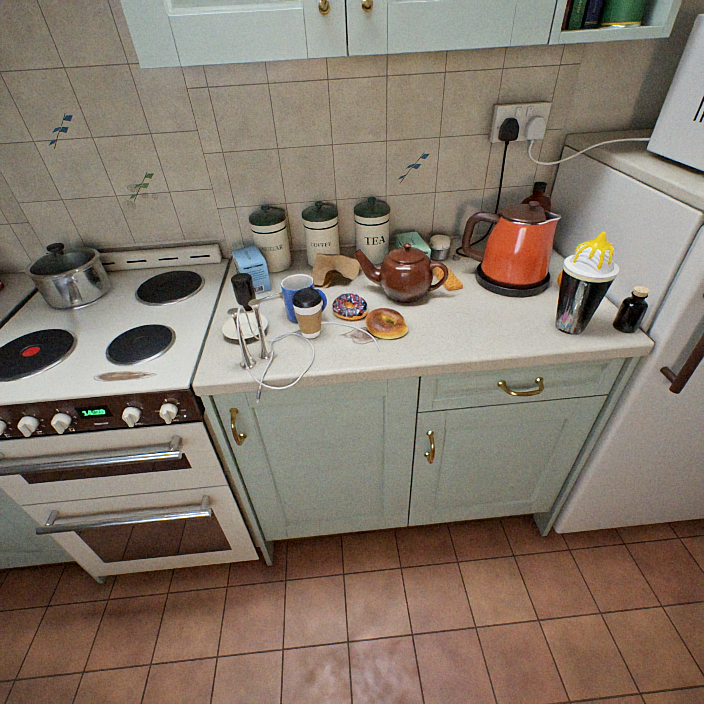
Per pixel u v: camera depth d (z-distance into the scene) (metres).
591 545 1.457
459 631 1.273
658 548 1.439
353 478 1.183
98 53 0.978
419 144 1.164
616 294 1.022
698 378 0.976
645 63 1.094
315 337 0.966
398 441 1.091
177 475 1.055
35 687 1.211
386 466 1.158
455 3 0.741
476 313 1.013
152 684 1.205
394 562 1.442
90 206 1.195
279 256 1.198
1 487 1.026
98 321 1.074
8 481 1.013
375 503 1.283
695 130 0.837
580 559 1.422
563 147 1.211
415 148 1.170
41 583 1.440
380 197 1.249
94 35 0.957
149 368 0.916
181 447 0.988
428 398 0.996
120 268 1.284
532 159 1.161
